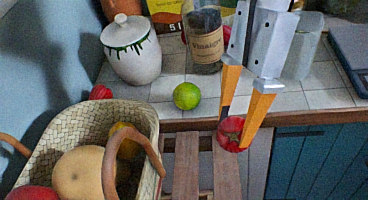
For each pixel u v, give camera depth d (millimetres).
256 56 332
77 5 738
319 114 580
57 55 630
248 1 325
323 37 740
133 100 477
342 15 778
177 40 864
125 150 482
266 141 766
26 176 416
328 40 707
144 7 984
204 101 664
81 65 735
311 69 667
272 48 310
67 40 677
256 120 363
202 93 683
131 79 716
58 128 481
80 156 383
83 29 761
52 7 625
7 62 480
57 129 479
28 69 531
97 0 864
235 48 379
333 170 884
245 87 669
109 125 527
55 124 476
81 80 729
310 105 594
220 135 413
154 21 865
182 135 631
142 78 716
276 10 311
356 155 804
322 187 997
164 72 768
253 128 373
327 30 736
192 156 587
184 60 788
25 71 523
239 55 370
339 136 724
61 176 377
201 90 691
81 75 731
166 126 652
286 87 643
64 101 644
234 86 430
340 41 661
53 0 630
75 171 378
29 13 546
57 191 377
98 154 393
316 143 759
